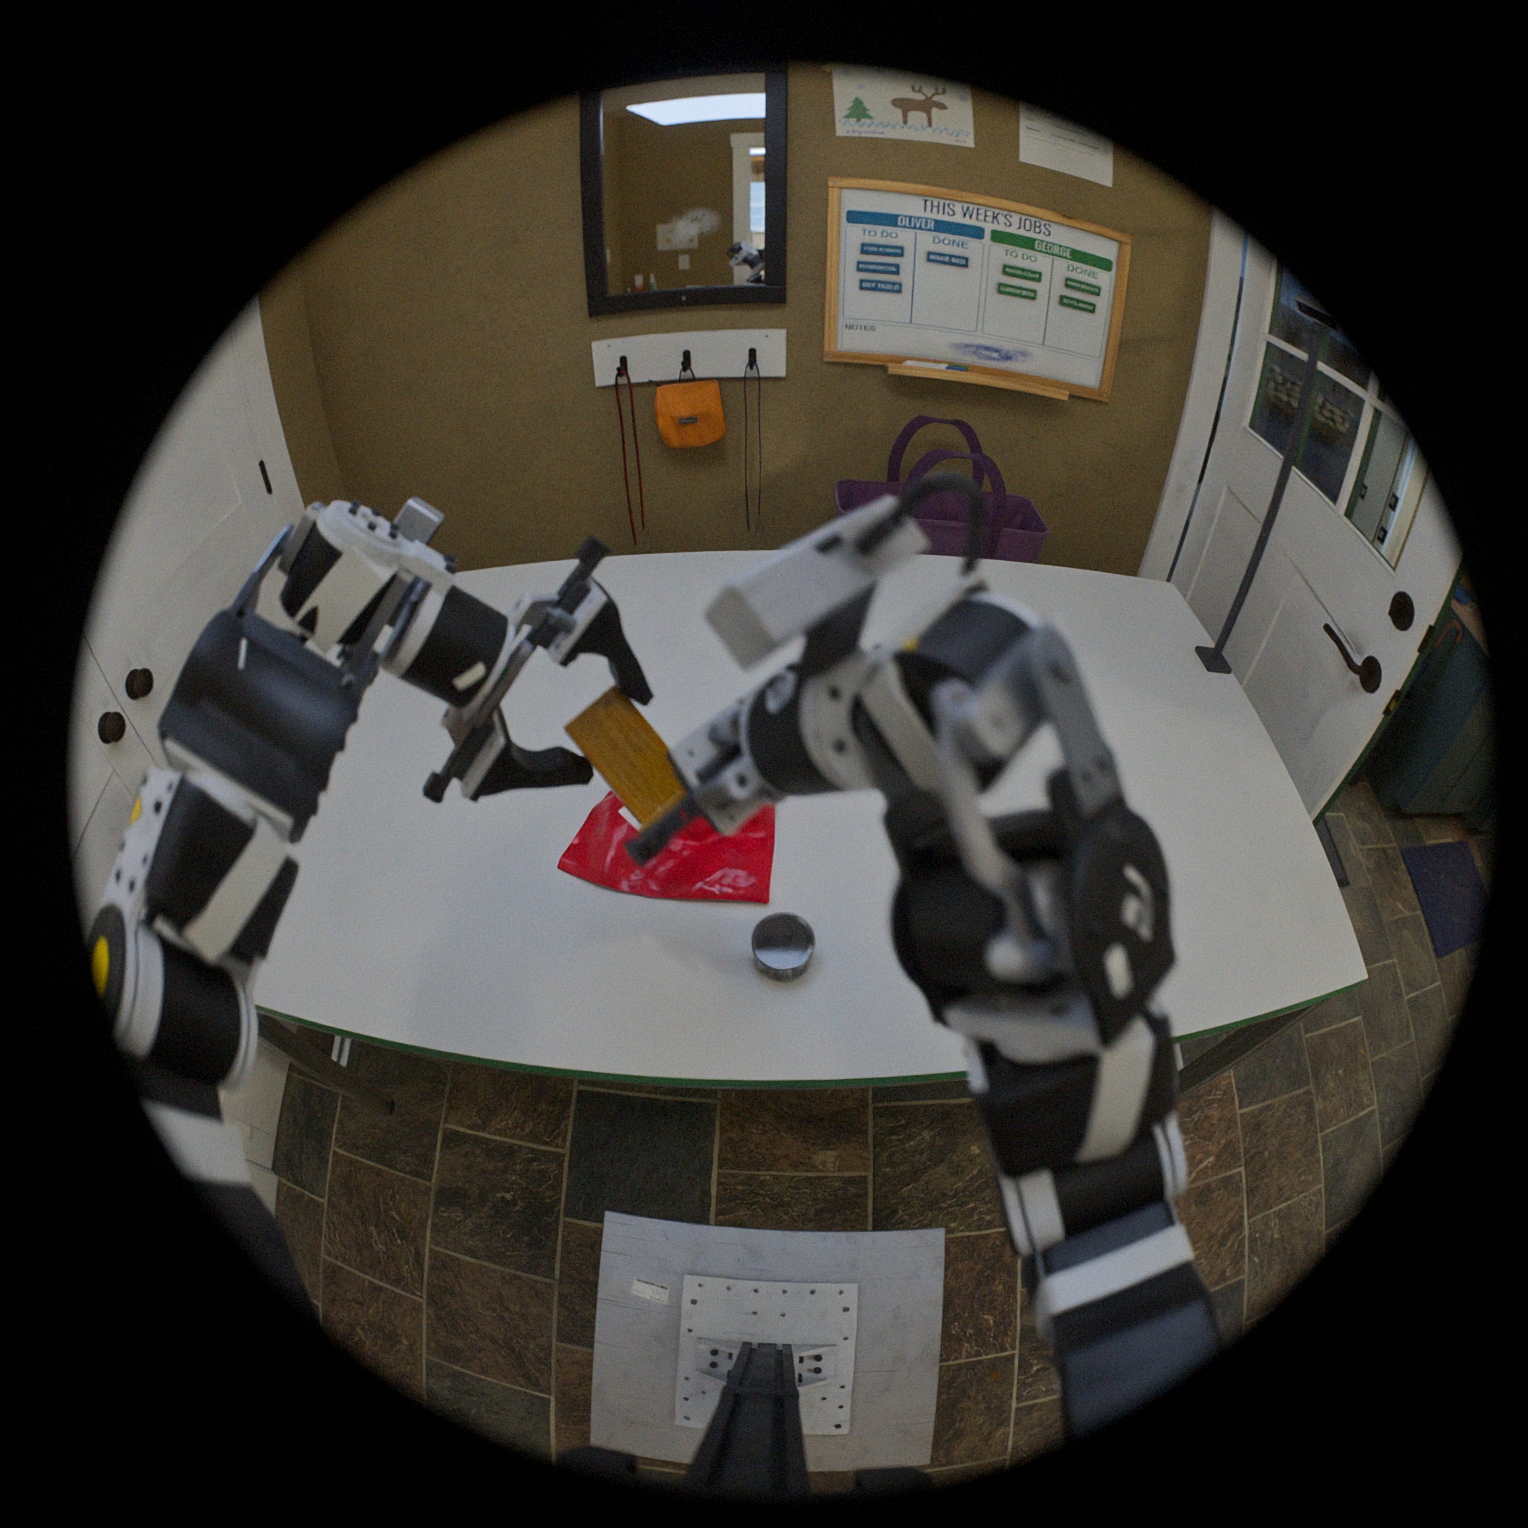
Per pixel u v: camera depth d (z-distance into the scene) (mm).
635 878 705
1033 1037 208
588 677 922
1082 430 1268
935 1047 590
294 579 230
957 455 1077
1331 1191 912
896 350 1168
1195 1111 1163
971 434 1230
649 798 395
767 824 750
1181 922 665
